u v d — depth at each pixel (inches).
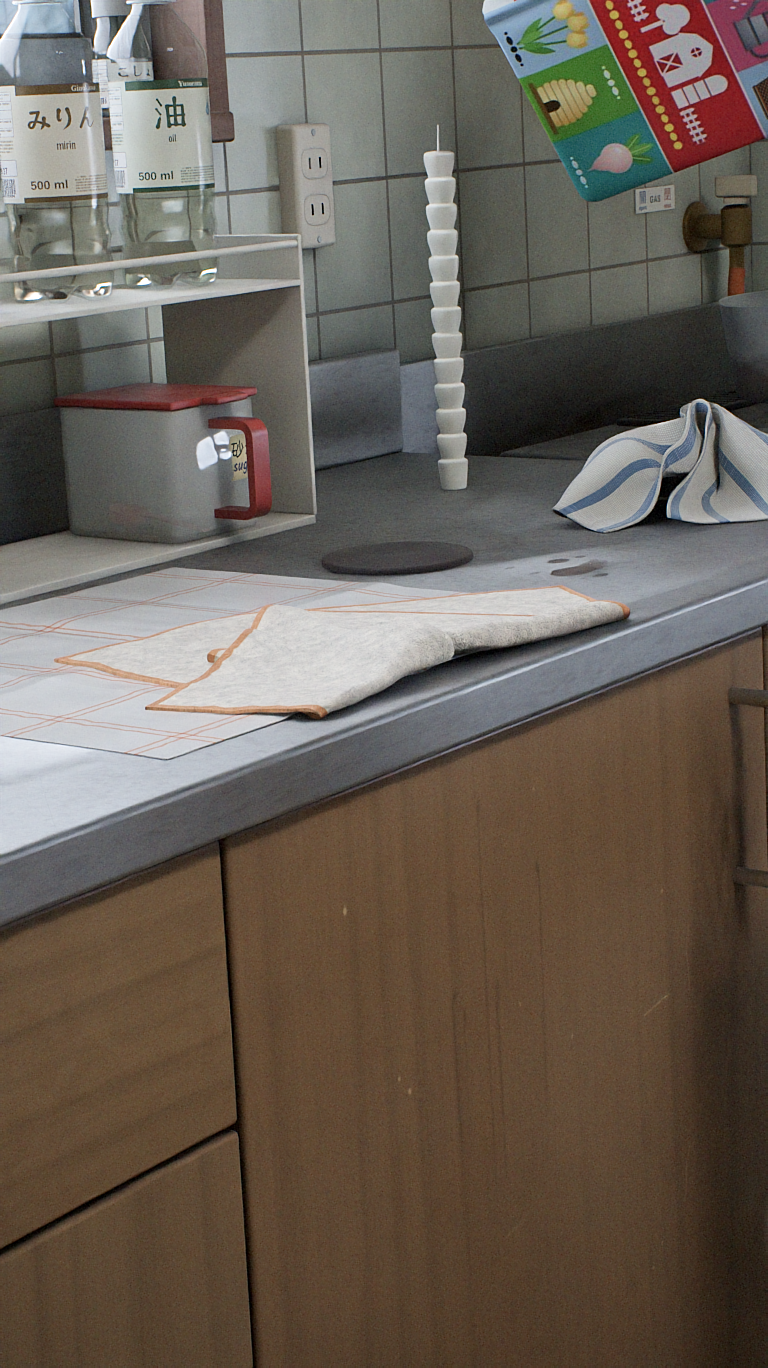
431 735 50.12
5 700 51.45
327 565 63.94
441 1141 52.28
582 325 93.32
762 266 102.47
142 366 74.92
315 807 48.03
